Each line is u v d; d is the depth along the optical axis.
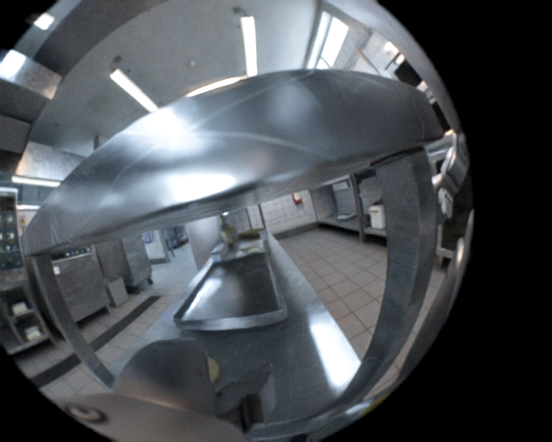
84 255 1.197
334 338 0.175
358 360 0.087
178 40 1.221
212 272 0.752
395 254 0.060
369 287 0.658
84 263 1.163
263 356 0.210
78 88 1.227
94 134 2.405
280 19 0.934
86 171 0.056
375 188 1.001
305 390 0.090
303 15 0.760
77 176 0.058
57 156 1.579
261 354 0.218
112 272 1.874
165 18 0.821
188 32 1.126
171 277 2.395
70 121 1.707
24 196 1.508
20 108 0.446
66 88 1.076
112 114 2.151
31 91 0.342
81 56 0.651
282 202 3.028
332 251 1.552
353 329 0.437
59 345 0.445
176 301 0.566
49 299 0.129
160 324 0.402
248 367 0.190
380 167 0.070
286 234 2.995
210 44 1.399
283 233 3.009
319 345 0.179
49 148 1.403
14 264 0.377
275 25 1.060
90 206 0.055
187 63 1.675
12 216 0.455
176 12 0.772
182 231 7.004
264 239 1.275
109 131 2.560
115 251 1.851
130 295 1.792
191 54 1.520
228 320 0.322
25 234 0.101
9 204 0.432
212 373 0.171
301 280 0.473
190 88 2.245
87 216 0.055
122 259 1.821
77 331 0.150
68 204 0.060
